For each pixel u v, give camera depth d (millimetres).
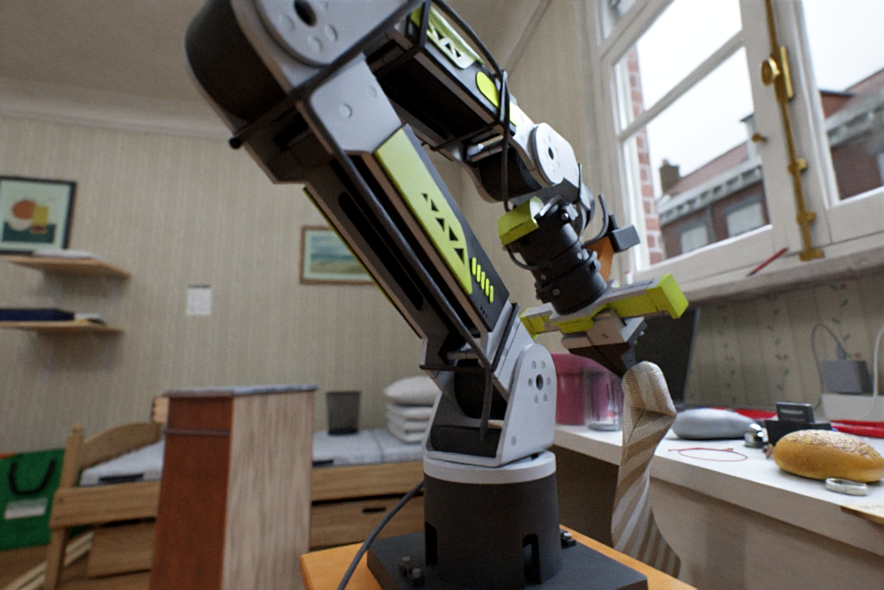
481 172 399
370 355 3204
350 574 277
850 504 295
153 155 3097
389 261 301
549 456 301
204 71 204
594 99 1785
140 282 2928
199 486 1306
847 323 838
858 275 777
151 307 2916
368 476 2137
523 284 2329
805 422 465
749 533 399
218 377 2935
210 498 1283
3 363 2677
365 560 333
